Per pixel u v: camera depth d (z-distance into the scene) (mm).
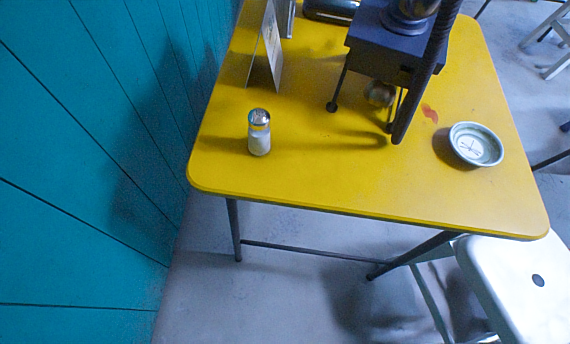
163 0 753
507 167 470
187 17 940
